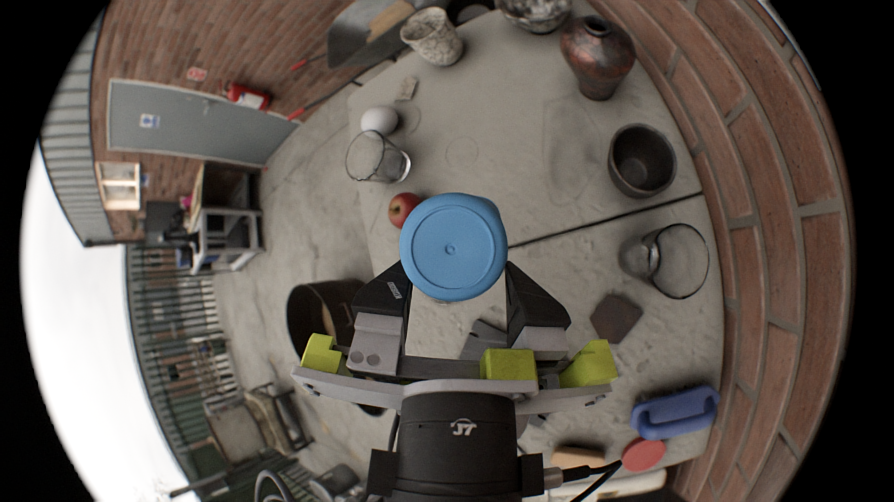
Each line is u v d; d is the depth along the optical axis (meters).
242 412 1.897
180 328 3.017
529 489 0.071
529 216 0.355
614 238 0.298
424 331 0.450
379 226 0.489
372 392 0.101
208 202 2.647
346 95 1.776
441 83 0.412
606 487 0.273
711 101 0.134
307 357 0.114
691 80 0.150
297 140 2.129
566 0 0.232
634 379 0.280
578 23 0.181
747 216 0.138
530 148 0.347
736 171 0.138
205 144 1.681
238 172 2.290
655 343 0.267
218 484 1.257
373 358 0.108
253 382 3.151
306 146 2.040
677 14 0.094
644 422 0.218
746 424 0.102
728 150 0.140
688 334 0.239
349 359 0.106
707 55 0.095
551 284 0.344
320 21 1.071
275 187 2.340
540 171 0.343
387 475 0.075
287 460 2.770
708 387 0.190
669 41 0.144
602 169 0.299
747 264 0.148
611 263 0.301
